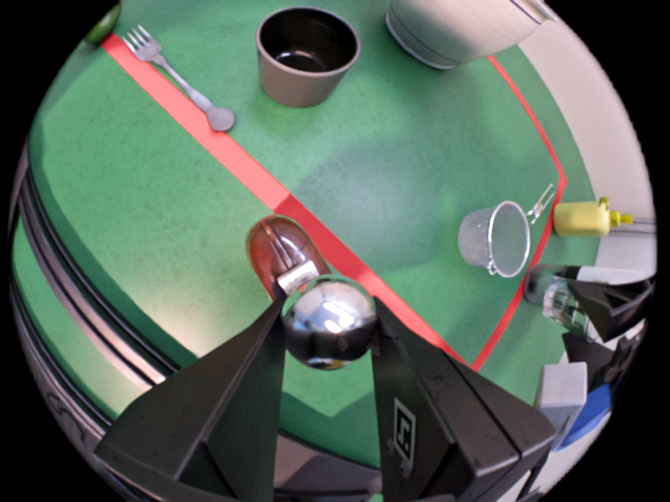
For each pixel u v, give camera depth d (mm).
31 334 108
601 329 78
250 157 200
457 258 266
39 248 118
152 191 178
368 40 226
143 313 179
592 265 427
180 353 189
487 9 119
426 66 249
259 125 201
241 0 182
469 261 255
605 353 99
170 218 184
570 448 194
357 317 72
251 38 191
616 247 377
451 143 260
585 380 57
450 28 165
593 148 347
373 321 76
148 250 179
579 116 327
